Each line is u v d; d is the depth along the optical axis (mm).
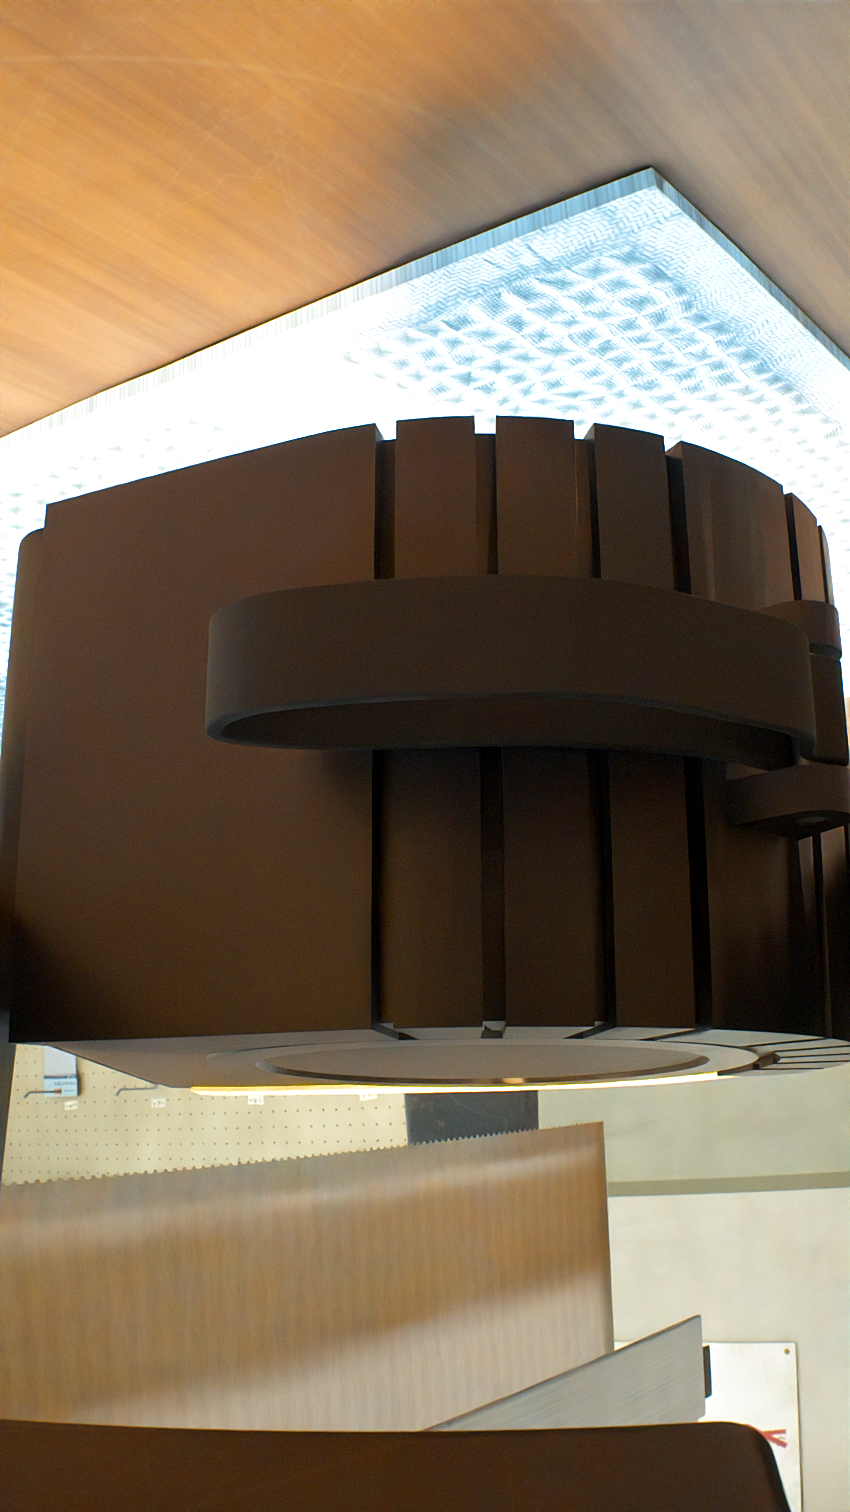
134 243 182
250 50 146
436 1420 394
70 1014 114
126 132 158
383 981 106
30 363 211
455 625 96
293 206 176
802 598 125
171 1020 110
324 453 117
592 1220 486
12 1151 2719
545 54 149
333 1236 369
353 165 168
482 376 218
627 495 115
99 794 118
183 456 241
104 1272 301
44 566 127
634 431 117
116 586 123
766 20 143
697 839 111
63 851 118
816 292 203
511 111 159
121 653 121
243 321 204
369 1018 104
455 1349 407
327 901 107
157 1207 318
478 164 170
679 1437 62
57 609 125
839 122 162
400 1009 104
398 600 97
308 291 197
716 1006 107
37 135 157
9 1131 2729
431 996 104
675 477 119
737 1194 2017
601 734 106
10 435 233
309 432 234
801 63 151
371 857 107
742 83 155
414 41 146
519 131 163
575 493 114
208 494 121
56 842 119
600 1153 497
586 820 107
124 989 113
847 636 365
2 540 271
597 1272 484
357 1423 364
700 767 112
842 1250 1927
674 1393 472
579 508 116
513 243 182
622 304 198
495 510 115
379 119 160
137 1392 302
